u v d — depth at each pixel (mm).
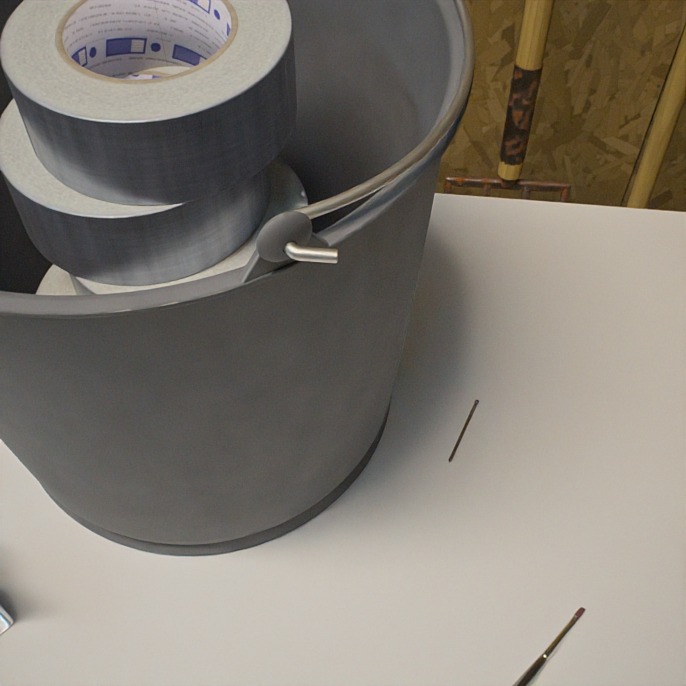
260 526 497
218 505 453
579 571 510
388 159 503
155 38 444
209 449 396
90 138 368
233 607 499
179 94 369
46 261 584
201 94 368
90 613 497
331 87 514
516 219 674
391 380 495
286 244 283
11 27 398
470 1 1285
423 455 555
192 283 292
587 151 1494
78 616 496
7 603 501
